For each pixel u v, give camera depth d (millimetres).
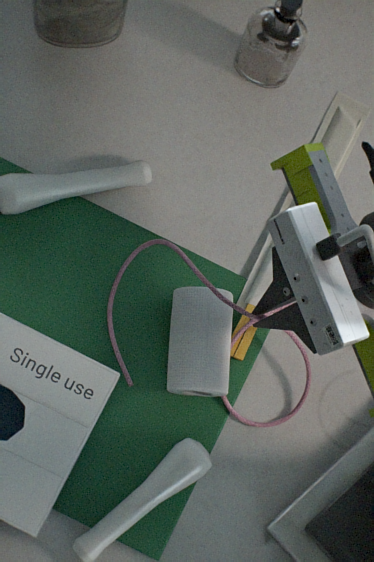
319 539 956
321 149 907
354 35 1062
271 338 1011
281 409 1002
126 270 1004
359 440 989
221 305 964
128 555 971
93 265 1002
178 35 1046
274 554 982
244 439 995
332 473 981
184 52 1044
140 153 1026
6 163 1009
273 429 999
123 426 983
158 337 997
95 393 919
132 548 972
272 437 997
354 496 964
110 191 1018
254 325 956
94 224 1008
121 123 1029
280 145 1039
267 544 983
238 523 983
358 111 1050
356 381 1012
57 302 994
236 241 1022
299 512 973
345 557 956
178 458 956
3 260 996
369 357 890
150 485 957
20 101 1024
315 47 1056
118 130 1028
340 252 799
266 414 1000
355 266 853
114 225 1009
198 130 1034
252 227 1025
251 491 989
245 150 1035
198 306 960
